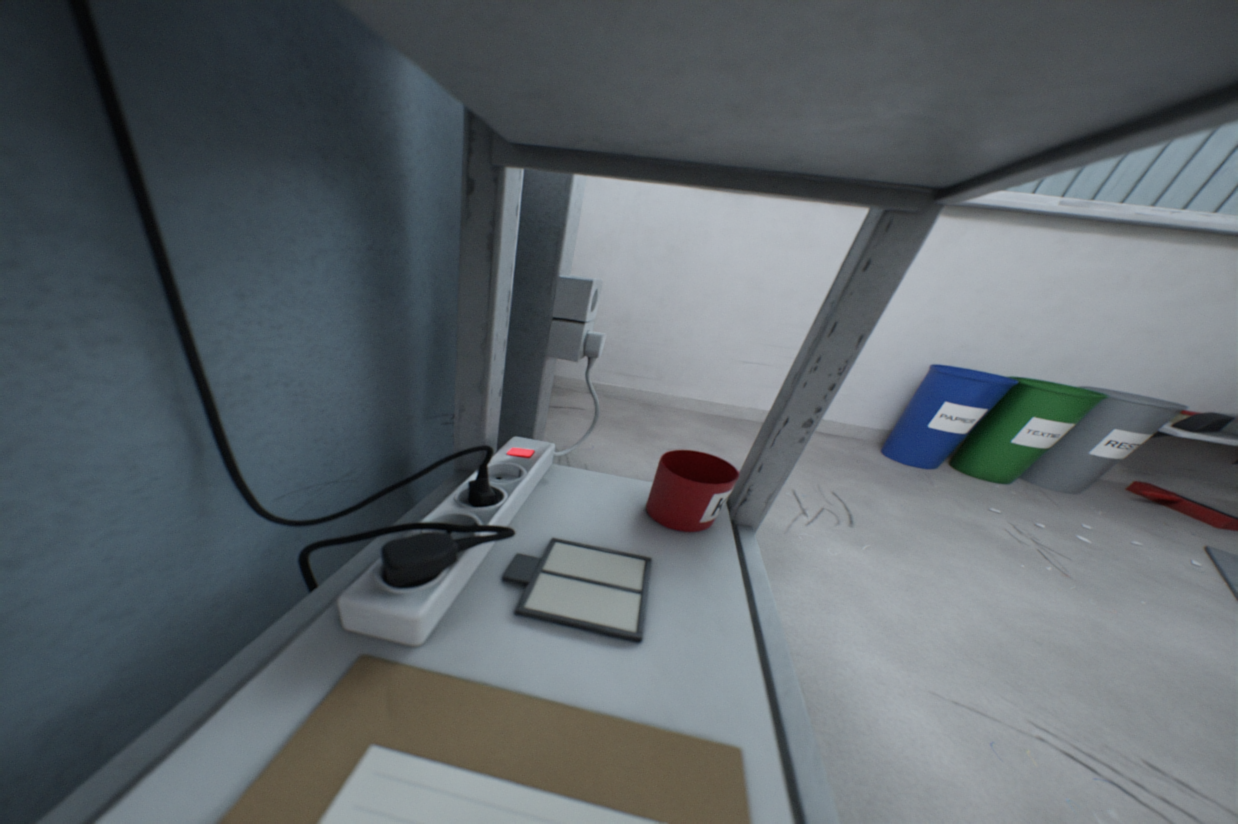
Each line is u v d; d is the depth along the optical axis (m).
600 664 0.264
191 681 0.298
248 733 0.204
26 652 0.202
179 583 0.268
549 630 0.284
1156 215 1.092
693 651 0.283
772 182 0.306
